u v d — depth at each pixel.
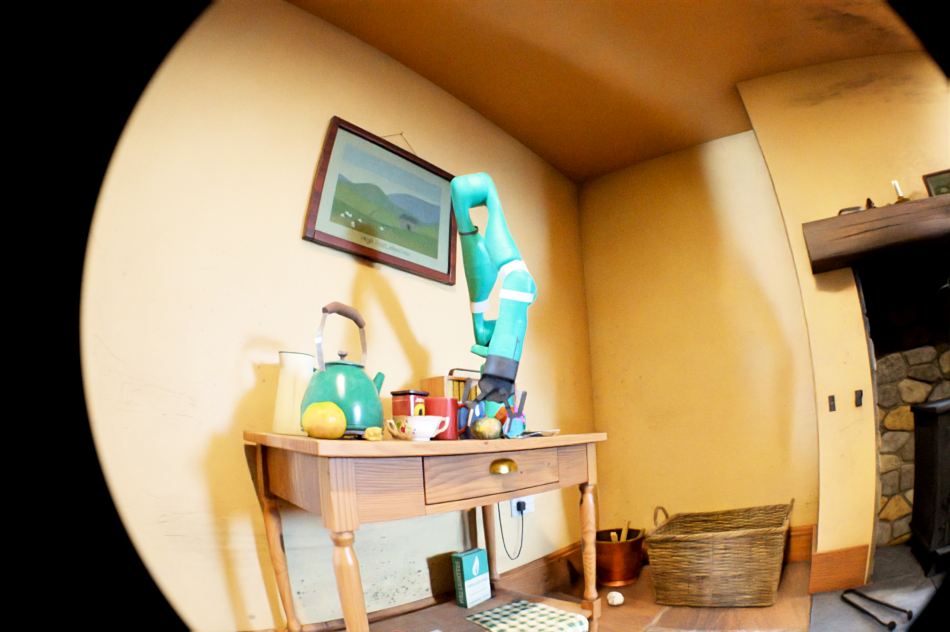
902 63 1.106
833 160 1.353
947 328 1.120
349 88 1.253
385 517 0.642
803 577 1.292
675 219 2.197
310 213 1.078
